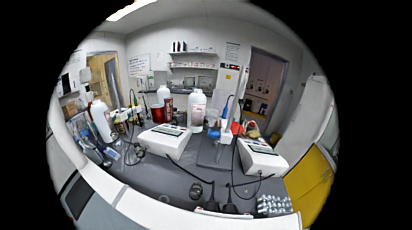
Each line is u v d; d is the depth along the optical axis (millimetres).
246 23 848
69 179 655
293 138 990
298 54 754
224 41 1257
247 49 1229
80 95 991
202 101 381
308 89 622
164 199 213
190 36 1318
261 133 2323
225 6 538
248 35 1025
